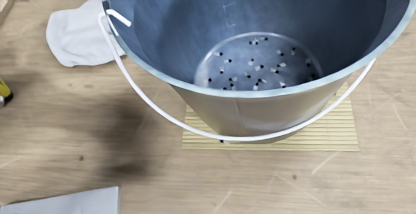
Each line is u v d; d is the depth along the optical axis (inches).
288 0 19.84
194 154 19.01
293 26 21.05
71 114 21.83
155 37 16.44
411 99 18.91
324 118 18.87
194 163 18.71
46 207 18.01
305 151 18.15
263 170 17.92
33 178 19.68
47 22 27.29
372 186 16.67
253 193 17.33
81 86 23.01
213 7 20.36
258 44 22.22
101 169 19.35
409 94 19.09
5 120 22.36
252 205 17.01
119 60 12.76
